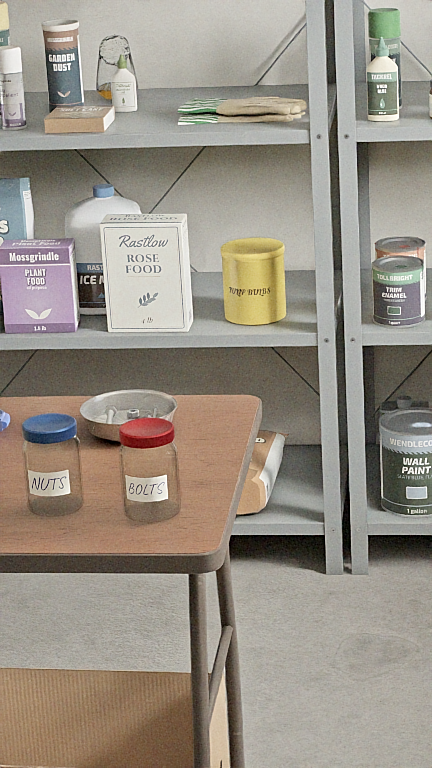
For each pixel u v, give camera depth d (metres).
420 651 3.918
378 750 3.572
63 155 4.506
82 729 3.299
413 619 4.050
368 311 4.203
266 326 4.144
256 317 4.148
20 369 4.680
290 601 4.157
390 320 4.088
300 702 3.752
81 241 4.218
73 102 4.173
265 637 4.009
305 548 4.401
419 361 4.577
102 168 4.506
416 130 3.915
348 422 4.141
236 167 4.469
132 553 2.648
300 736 3.633
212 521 2.731
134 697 3.262
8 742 3.329
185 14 4.363
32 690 3.287
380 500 4.328
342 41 3.868
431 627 4.013
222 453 2.965
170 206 4.518
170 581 4.278
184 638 4.024
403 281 4.054
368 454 4.581
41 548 2.677
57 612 4.166
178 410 3.146
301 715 3.705
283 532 4.248
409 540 4.412
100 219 4.200
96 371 4.679
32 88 4.460
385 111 3.962
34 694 3.289
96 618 4.130
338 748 3.586
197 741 2.866
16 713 3.307
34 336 4.163
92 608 4.175
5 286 4.153
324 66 3.889
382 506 4.290
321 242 4.013
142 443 2.693
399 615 4.070
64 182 4.528
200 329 4.149
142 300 4.128
